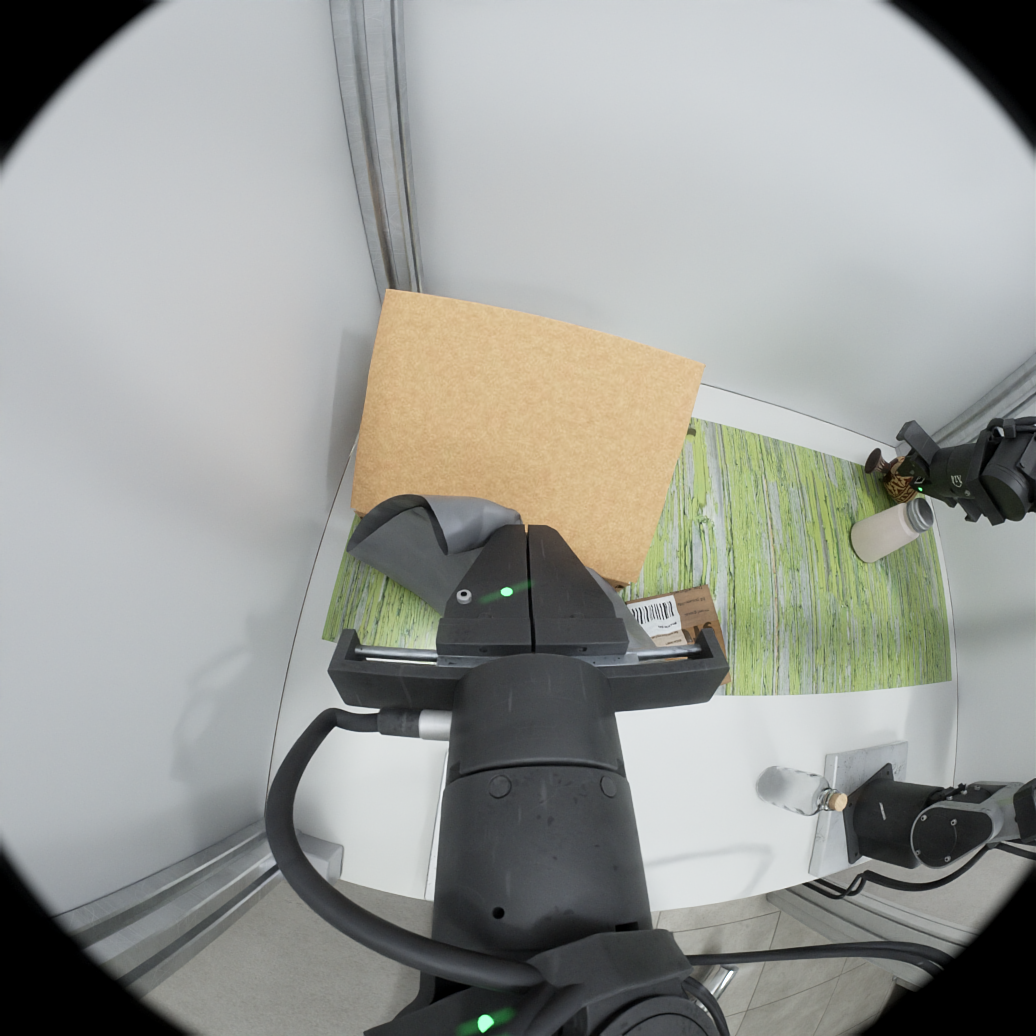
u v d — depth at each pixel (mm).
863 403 432
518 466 299
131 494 135
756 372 441
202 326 160
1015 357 252
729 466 433
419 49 174
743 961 102
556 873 66
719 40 139
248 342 203
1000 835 98
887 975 466
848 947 80
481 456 300
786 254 290
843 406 449
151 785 134
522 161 265
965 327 264
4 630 64
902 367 355
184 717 173
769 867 259
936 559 414
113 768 110
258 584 259
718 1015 95
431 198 305
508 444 296
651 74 178
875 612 374
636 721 320
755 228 277
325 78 158
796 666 345
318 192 217
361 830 261
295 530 308
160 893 101
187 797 162
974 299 229
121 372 116
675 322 403
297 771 87
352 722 121
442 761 295
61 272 70
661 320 405
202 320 158
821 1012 451
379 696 136
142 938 62
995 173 111
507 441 295
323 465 343
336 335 314
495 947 52
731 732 318
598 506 302
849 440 479
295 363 262
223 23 67
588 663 125
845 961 561
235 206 149
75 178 56
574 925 55
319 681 310
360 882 240
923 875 442
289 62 122
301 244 223
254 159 145
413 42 168
